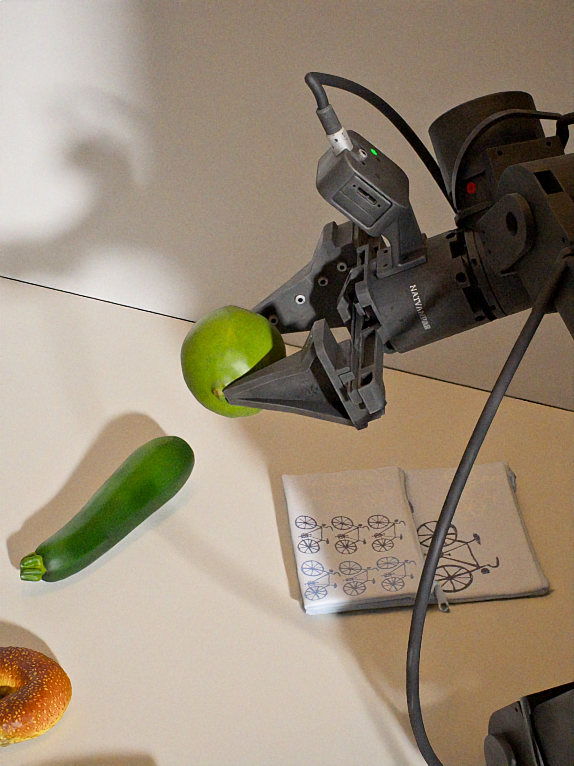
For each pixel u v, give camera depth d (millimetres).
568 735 1043
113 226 1821
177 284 1817
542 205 926
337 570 1440
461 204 1024
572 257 894
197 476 1587
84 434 1651
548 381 1660
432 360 1711
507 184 958
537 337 1644
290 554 1484
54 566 1436
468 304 1015
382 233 1010
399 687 1337
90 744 1293
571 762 1047
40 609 1430
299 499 1519
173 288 1822
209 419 1668
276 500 1552
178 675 1356
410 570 1429
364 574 1431
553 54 1507
